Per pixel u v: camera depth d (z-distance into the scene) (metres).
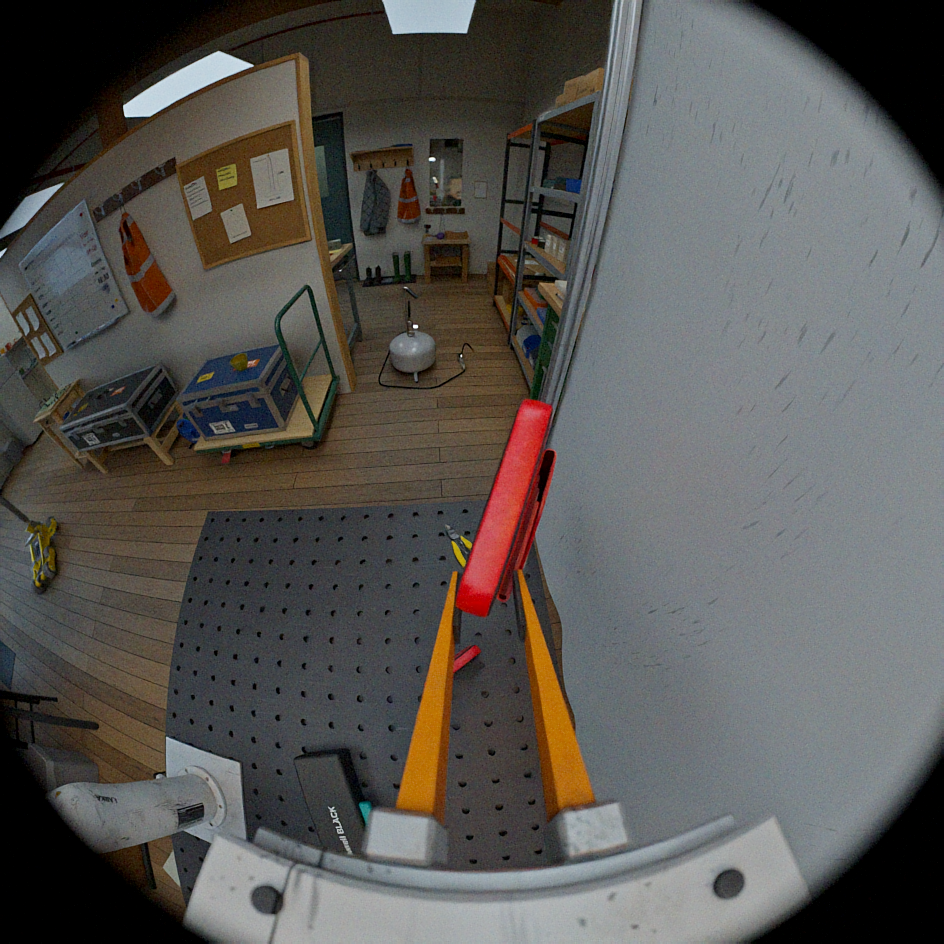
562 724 0.059
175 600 1.044
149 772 0.467
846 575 0.074
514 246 3.359
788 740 0.079
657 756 0.188
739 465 0.152
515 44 1.295
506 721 0.398
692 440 0.190
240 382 1.231
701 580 0.181
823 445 0.092
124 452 1.593
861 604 0.063
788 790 0.059
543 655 0.083
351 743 0.353
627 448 0.272
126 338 1.180
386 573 0.546
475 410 1.976
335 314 1.588
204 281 1.159
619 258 0.236
